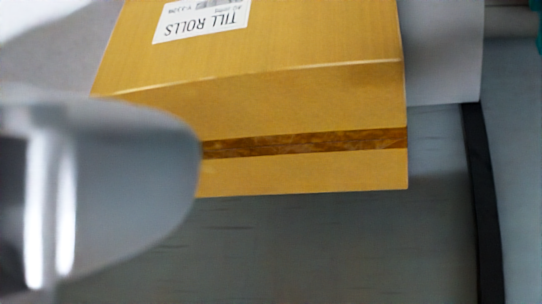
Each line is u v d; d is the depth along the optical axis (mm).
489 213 681
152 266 923
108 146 54
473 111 761
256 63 458
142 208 61
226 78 465
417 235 779
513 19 830
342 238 822
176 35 512
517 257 702
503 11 816
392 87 454
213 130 559
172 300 877
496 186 765
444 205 784
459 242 749
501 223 735
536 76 823
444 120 852
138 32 537
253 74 457
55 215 50
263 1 498
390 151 567
